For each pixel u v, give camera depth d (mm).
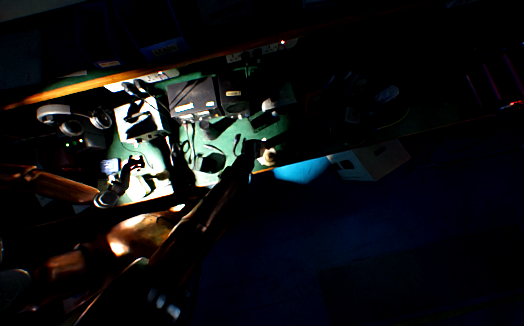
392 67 917
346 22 550
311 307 1445
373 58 926
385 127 884
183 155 904
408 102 891
